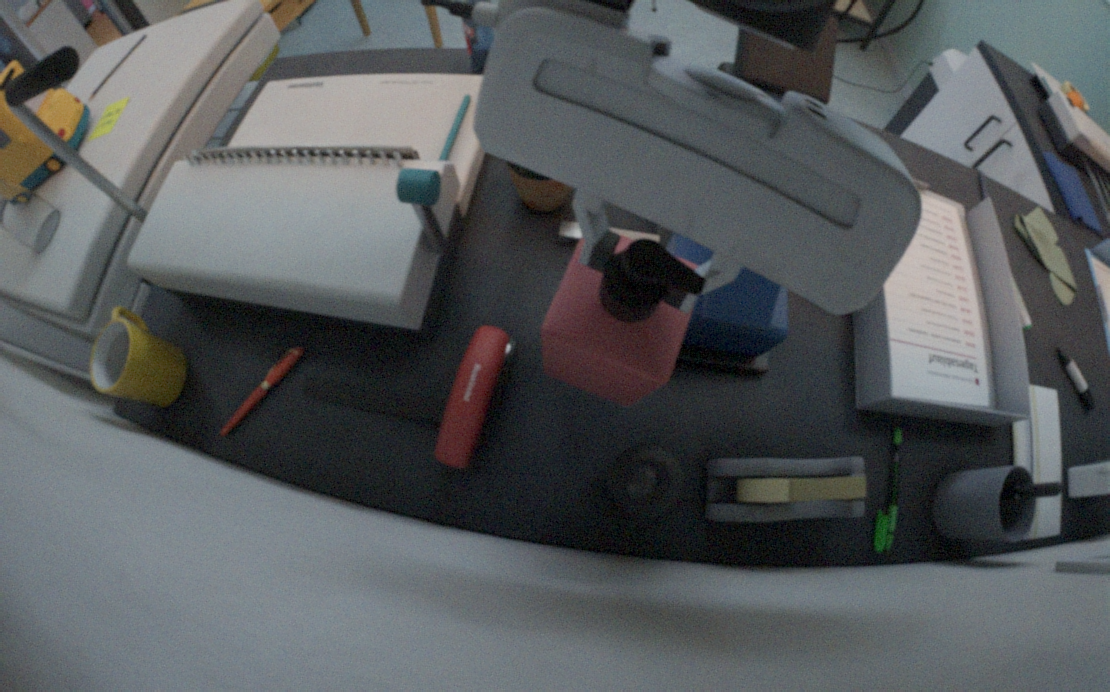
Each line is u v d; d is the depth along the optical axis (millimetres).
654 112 161
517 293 451
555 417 415
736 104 139
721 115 138
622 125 168
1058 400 432
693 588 269
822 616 200
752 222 172
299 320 436
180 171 375
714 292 350
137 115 418
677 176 173
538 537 382
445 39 1808
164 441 361
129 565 90
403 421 409
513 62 165
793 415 421
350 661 97
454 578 215
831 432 416
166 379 375
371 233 350
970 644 122
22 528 64
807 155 142
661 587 266
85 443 200
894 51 1895
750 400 425
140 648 57
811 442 413
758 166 158
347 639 110
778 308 373
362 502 384
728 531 387
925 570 327
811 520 390
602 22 150
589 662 132
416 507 386
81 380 623
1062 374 445
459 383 372
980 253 477
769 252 177
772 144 148
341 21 1886
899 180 127
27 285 334
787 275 180
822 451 410
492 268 458
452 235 435
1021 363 389
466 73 548
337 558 194
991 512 302
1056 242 523
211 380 412
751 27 116
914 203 130
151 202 448
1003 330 426
